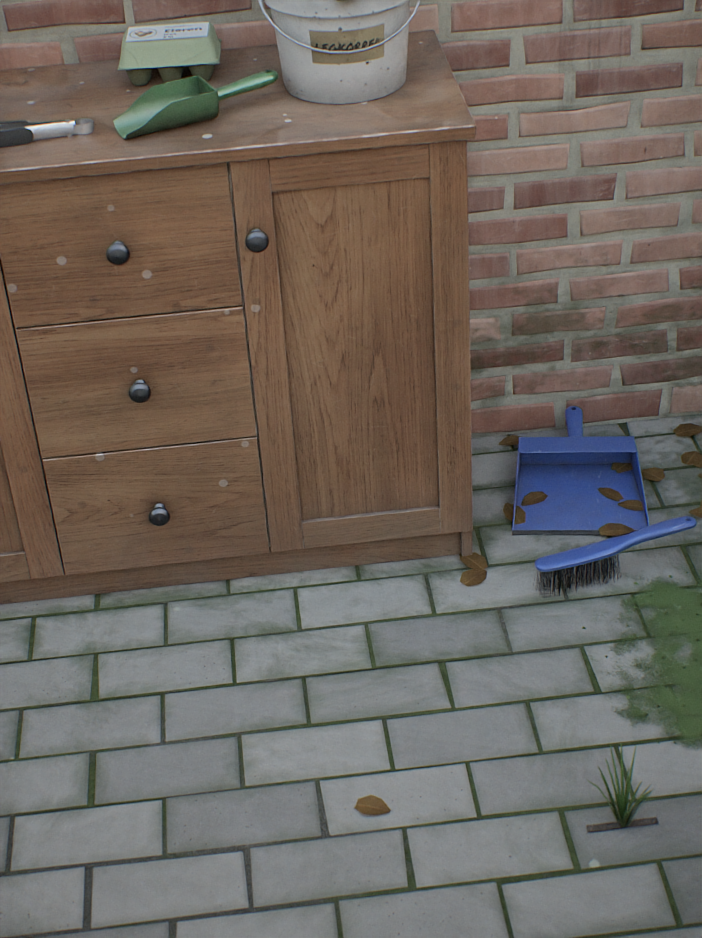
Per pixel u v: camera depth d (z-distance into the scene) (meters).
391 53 2.289
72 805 2.288
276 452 2.514
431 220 2.311
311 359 2.432
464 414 2.510
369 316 2.400
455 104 2.284
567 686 2.430
